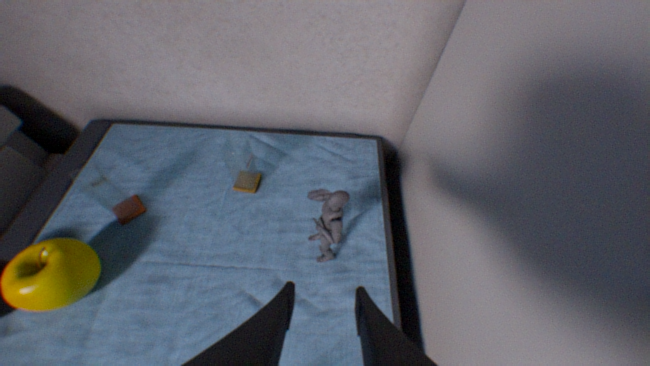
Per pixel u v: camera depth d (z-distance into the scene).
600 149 0.137
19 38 0.360
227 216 0.372
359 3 0.299
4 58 0.388
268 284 0.323
